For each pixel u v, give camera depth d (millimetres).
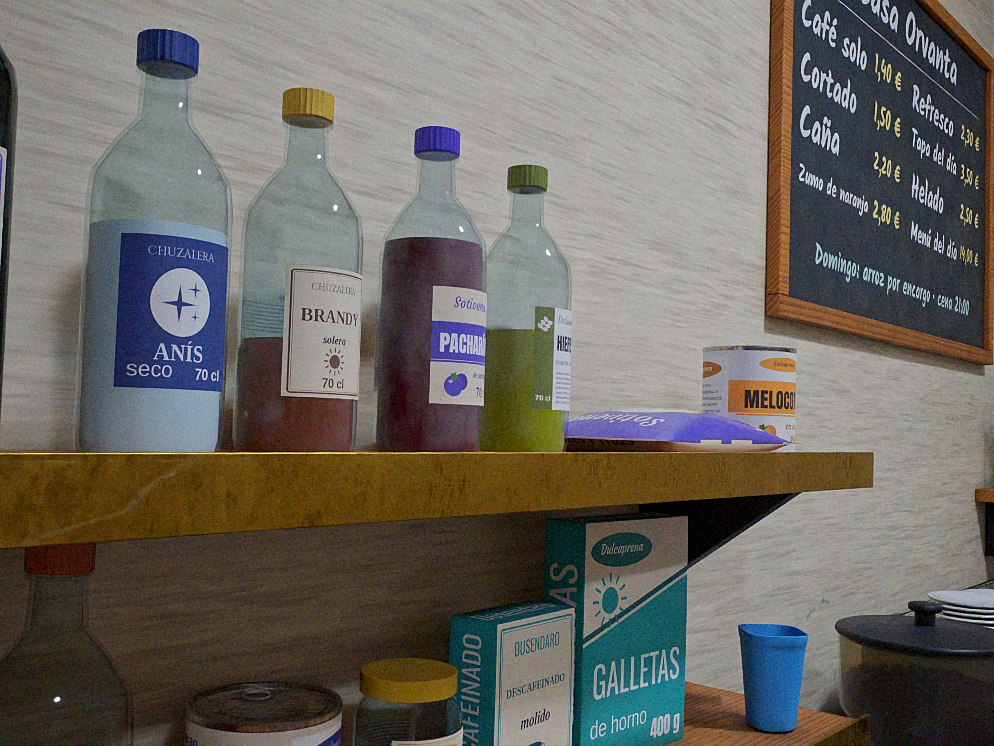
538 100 1015
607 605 898
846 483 1015
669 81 1208
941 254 1947
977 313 2125
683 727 1018
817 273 1504
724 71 1312
